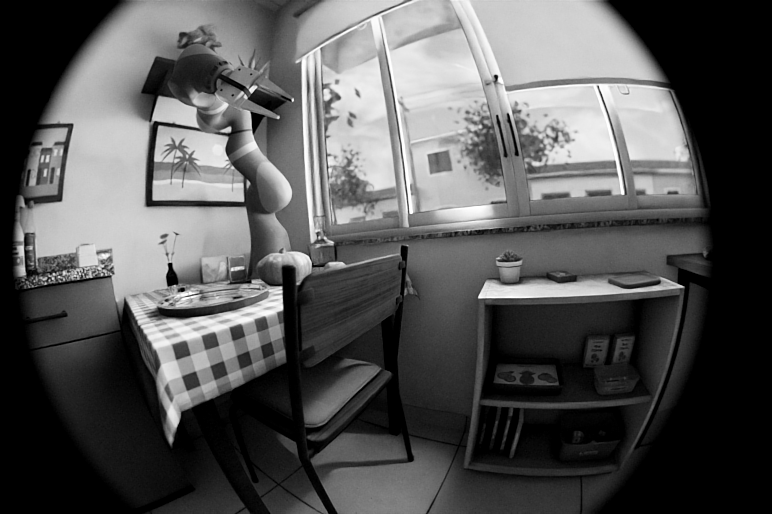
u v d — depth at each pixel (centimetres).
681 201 37.7
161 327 33.7
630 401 32.8
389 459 77.6
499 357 73.9
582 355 60.2
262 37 127.6
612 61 38.1
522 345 73.1
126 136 69.5
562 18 43.6
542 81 56.1
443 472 66.2
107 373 37.6
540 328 69.4
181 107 91.1
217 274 97.7
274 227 100.9
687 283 29.8
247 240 129.3
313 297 38.7
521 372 63.9
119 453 31.8
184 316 40.6
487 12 59.4
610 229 54.6
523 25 53.7
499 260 69.2
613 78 40.1
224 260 101.4
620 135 49.4
